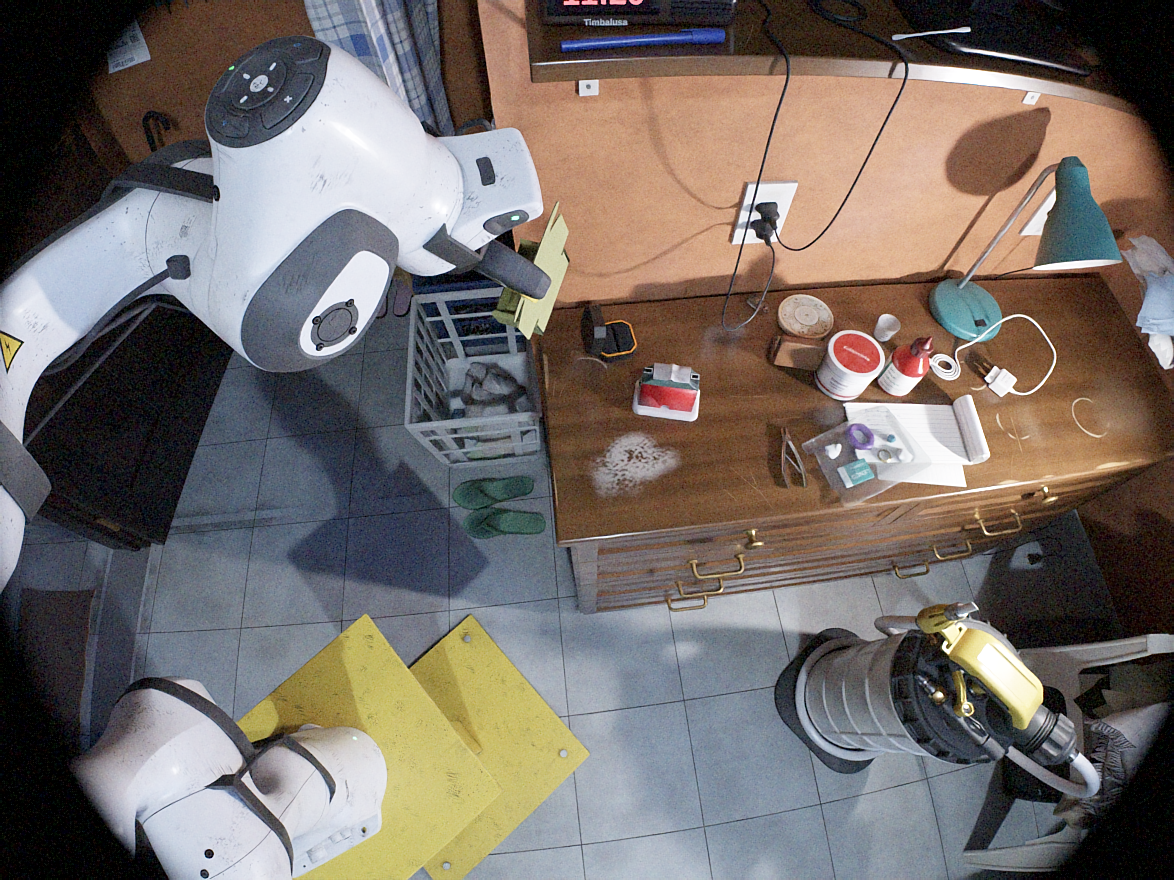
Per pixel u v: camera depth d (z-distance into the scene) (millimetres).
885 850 1299
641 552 954
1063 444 867
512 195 364
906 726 947
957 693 865
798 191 827
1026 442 868
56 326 266
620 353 910
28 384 256
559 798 1364
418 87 777
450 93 1599
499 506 1730
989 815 1325
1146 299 785
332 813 606
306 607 1573
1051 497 930
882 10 512
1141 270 828
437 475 1775
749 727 1449
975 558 1668
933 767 1392
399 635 1546
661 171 770
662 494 818
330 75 236
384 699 780
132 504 1499
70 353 304
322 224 273
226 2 1229
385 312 2064
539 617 1577
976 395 909
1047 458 855
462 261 387
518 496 1738
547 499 1743
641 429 868
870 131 738
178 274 273
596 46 443
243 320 274
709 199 825
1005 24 496
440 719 770
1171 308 762
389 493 1744
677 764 1406
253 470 1771
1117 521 1505
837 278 1024
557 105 662
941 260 1004
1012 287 1029
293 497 1731
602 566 1040
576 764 1390
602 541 796
